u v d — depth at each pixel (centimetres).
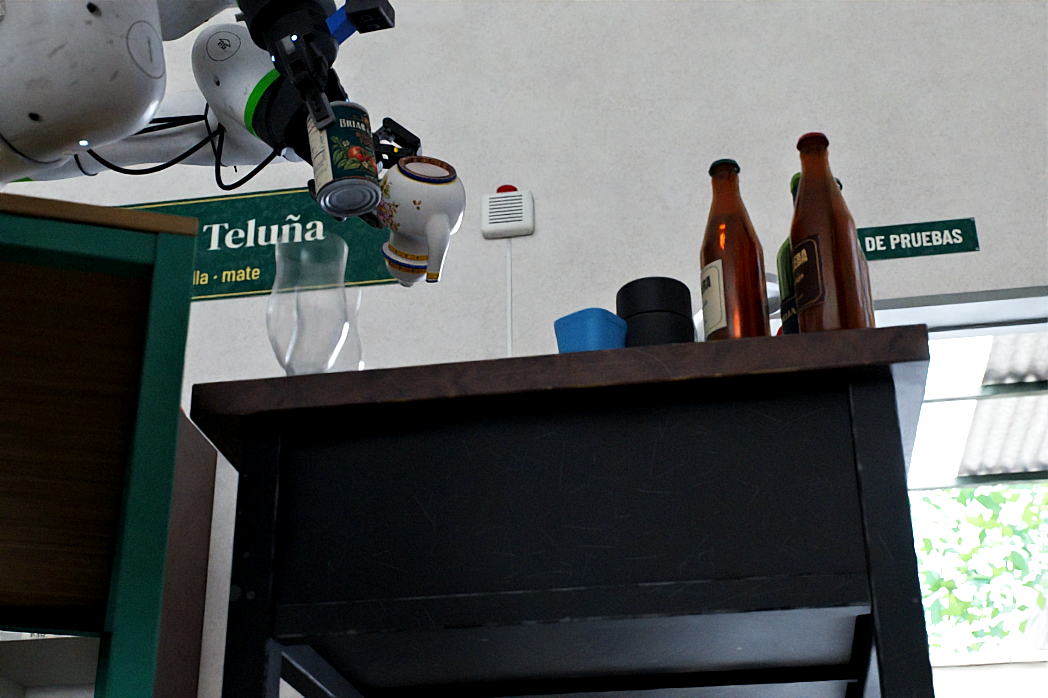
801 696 167.0
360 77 431.8
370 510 133.4
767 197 391.9
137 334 126.9
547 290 391.0
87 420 142.9
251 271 408.7
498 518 131.0
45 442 147.6
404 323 394.0
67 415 141.8
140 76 122.7
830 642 147.1
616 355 131.2
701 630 142.9
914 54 403.3
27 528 169.7
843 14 412.8
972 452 663.8
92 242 110.0
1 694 354.3
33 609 196.9
